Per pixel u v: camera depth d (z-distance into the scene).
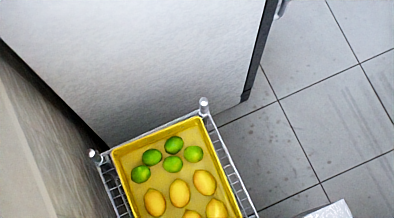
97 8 1.143
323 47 2.721
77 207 1.330
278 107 2.664
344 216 1.723
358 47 2.719
